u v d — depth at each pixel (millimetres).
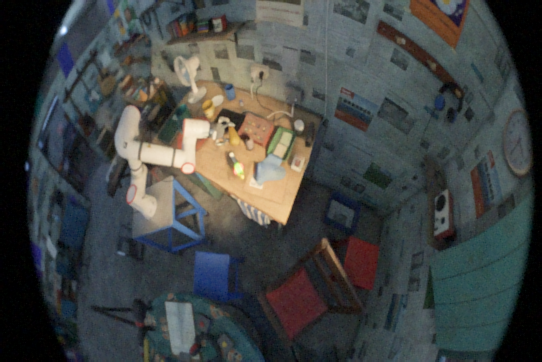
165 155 647
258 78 1090
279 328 919
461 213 486
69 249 838
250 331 1210
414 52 446
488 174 279
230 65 1086
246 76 1117
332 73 816
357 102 870
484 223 276
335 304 1331
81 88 848
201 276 1030
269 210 855
